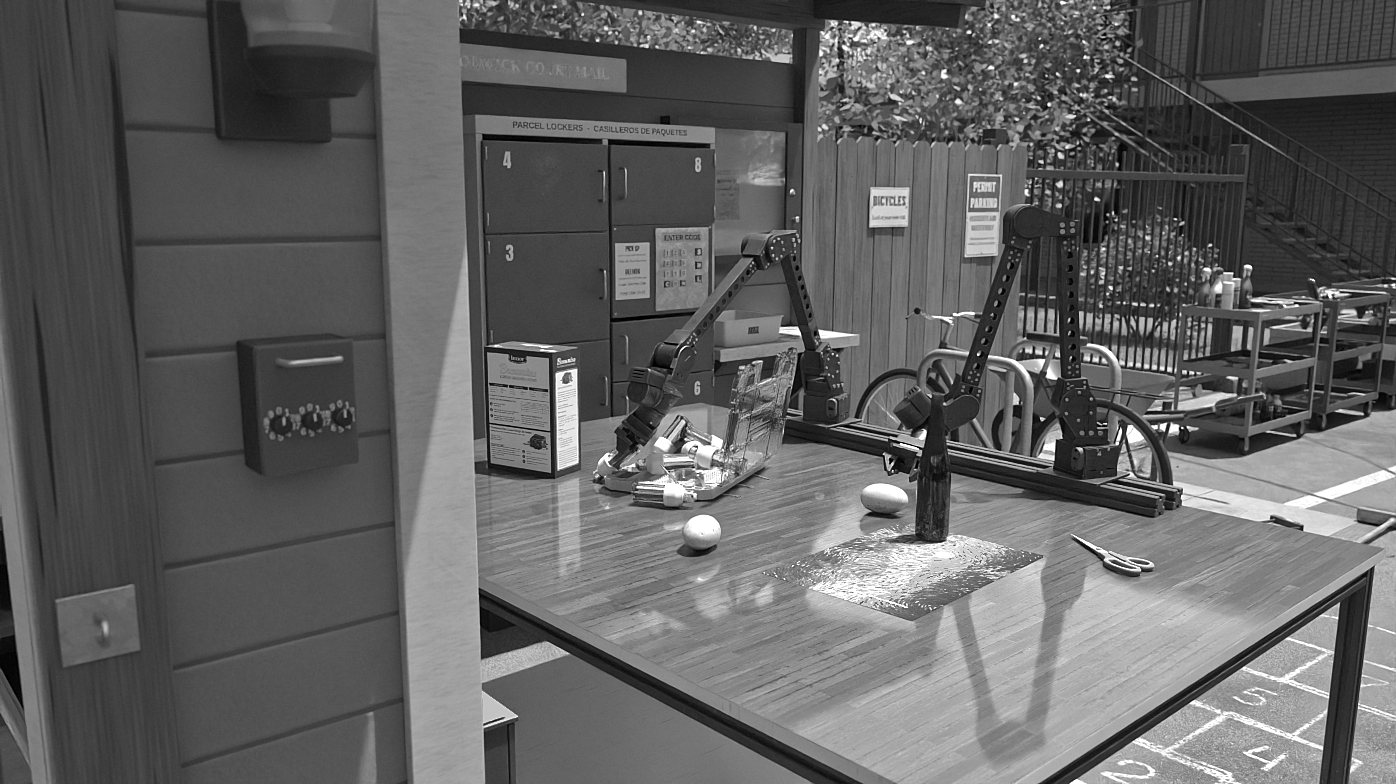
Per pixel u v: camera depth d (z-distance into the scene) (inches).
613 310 154.05
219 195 38.76
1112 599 67.67
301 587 42.71
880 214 222.67
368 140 41.90
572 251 148.11
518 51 161.45
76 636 36.37
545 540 78.67
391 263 42.48
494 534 80.00
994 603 66.92
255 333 40.23
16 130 33.39
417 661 45.68
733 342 175.90
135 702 37.96
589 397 153.26
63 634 36.11
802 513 85.60
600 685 114.31
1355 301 282.10
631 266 154.90
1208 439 272.77
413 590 45.09
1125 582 70.66
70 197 34.55
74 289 34.99
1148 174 291.60
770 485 93.79
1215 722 126.09
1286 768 116.08
